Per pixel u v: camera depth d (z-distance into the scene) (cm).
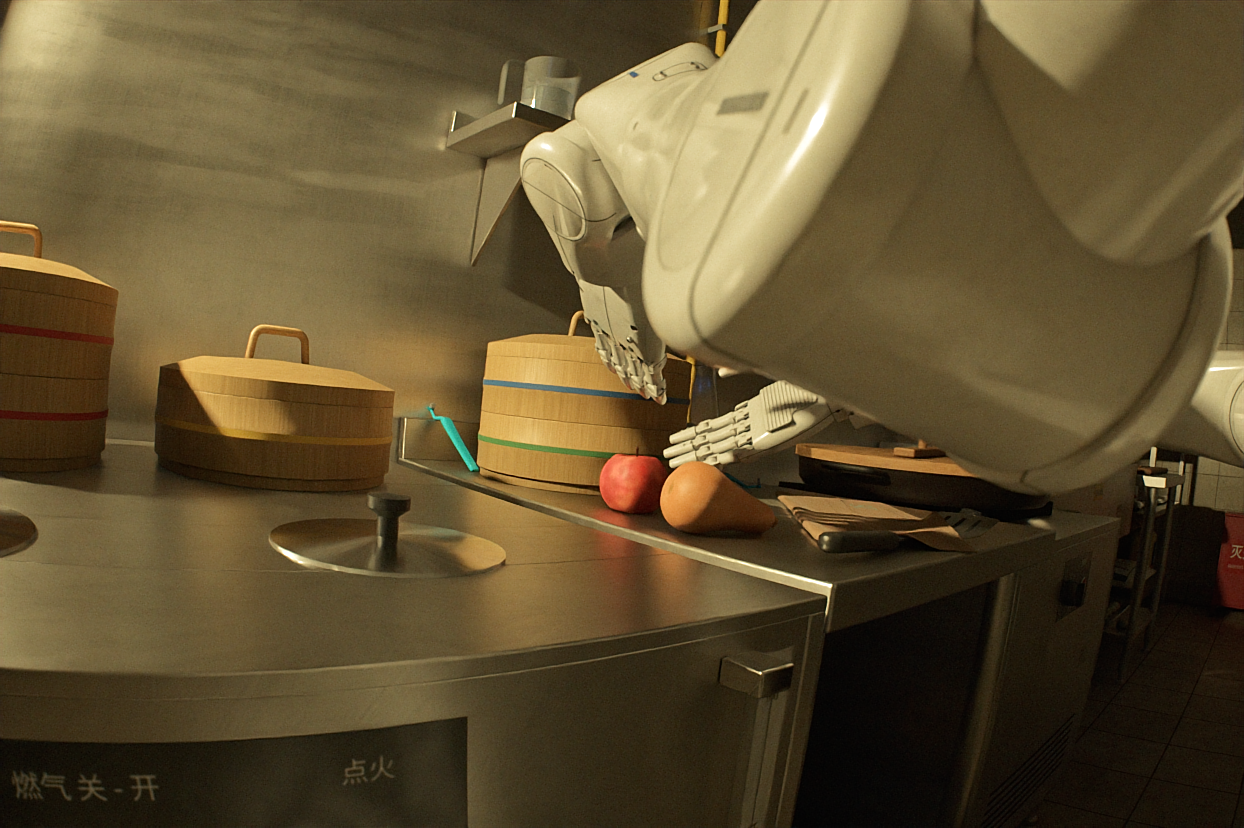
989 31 8.9
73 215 71.6
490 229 111.8
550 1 121.3
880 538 66.3
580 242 46.4
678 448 80.4
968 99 9.2
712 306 10.9
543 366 91.5
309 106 94.4
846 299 10.3
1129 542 384.1
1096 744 188.2
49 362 48.6
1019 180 9.6
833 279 9.9
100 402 57.6
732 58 14.6
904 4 8.7
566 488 91.2
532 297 124.3
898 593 60.7
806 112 9.4
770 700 46.1
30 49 62.0
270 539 44.7
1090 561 129.4
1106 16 7.9
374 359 105.6
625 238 47.6
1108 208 9.5
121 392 78.8
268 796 24.1
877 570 59.6
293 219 94.9
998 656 90.6
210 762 22.5
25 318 45.6
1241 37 7.2
